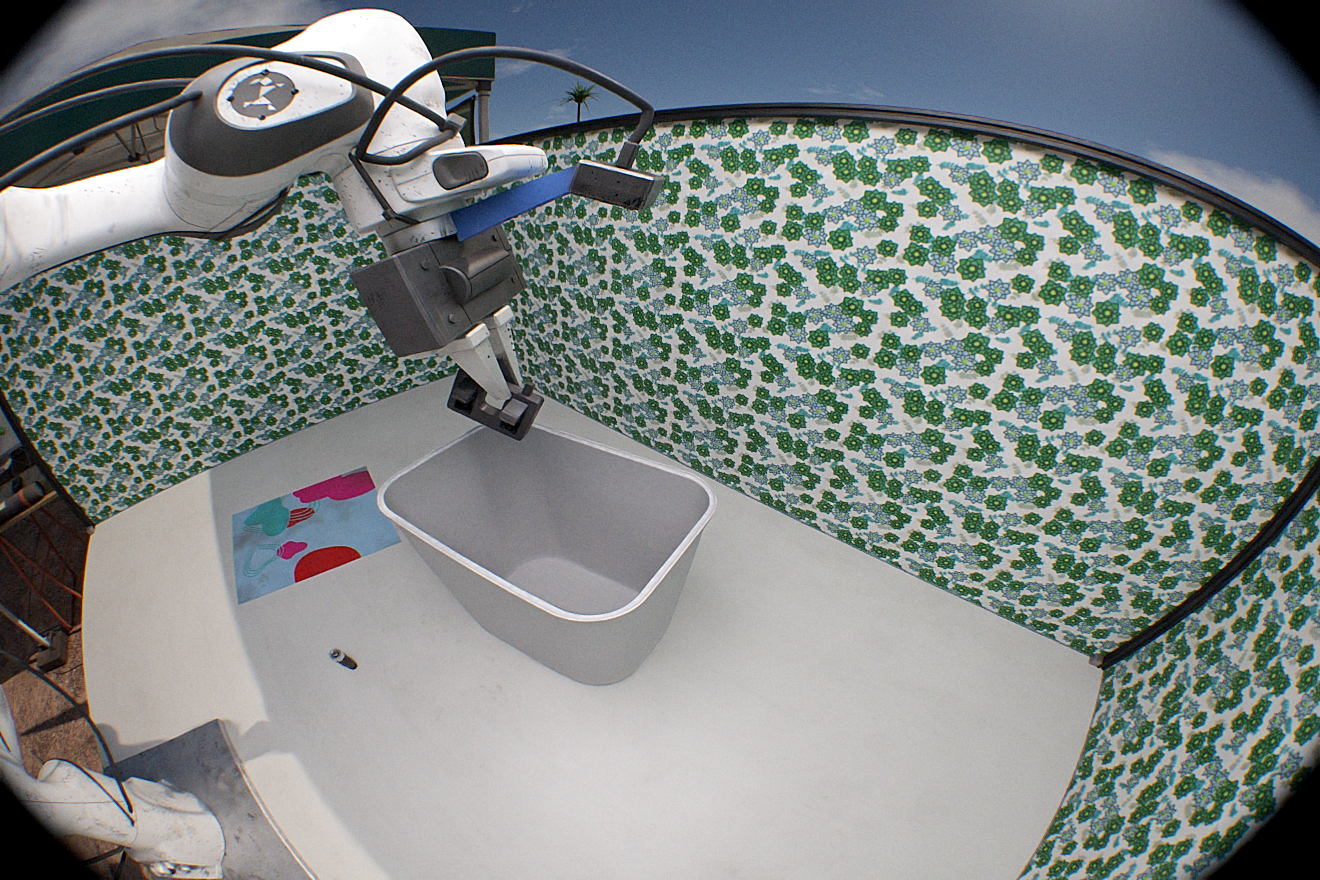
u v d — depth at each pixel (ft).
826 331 1.827
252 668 1.327
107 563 1.528
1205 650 0.666
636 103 0.572
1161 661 0.901
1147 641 1.088
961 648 1.633
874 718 1.376
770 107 1.355
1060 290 1.088
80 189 0.274
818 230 1.606
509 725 1.367
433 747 1.220
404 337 0.777
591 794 1.120
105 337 1.563
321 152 0.523
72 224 0.294
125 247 1.424
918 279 1.442
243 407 2.681
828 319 1.791
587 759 1.260
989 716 1.268
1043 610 1.569
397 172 0.617
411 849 0.770
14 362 0.927
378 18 0.418
